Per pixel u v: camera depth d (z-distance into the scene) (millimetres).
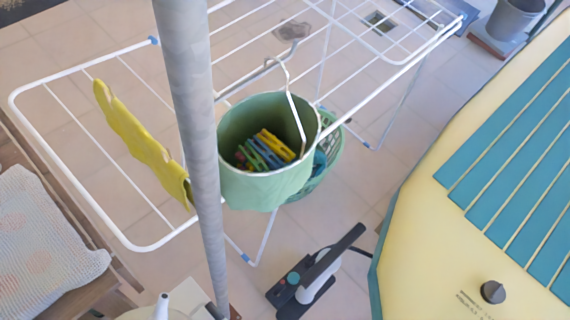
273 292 1517
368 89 2311
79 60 2165
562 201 1015
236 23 2463
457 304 848
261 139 655
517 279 895
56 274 884
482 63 2552
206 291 1627
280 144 649
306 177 647
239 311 1602
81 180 1809
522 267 909
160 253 1683
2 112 1121
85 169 1839
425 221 942
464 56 2565
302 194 1886
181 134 426
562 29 1410
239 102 607
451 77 2449
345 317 1640
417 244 910
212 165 485
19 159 1026
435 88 2383
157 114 2044
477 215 962
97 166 1854
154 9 287
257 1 2595
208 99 379
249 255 1725
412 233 925
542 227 968
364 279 1731
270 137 656
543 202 1006
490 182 1022
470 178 1015
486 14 2830
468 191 994
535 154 1083
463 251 913
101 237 975
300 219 1841
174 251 1695
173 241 1717
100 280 899
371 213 1900
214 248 748
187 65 326
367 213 1898
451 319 830
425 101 2318
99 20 2337
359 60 2426
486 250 922
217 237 704
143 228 1730
